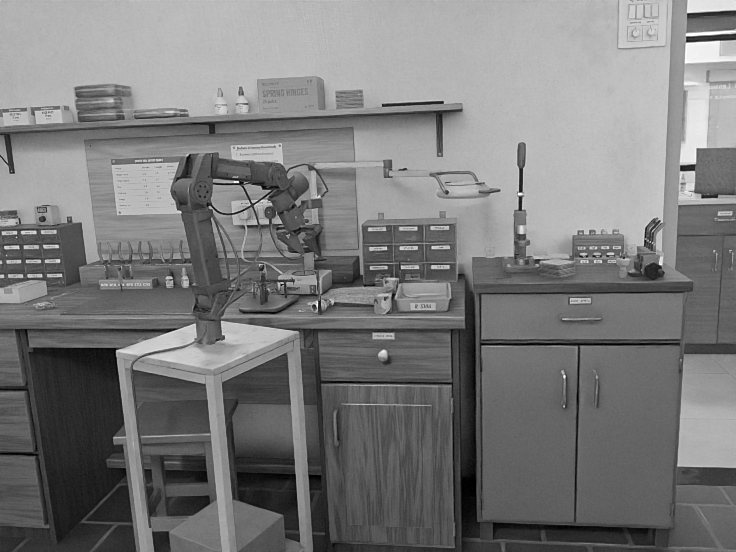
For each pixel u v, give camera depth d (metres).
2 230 2.456
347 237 2.409
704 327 3.736
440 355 1.875
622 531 2.161
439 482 1.953
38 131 2.398
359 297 1.976
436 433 1.923
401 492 1.973
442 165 2.324
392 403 1.924
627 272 2.000
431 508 1.970
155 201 2.484
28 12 2.423
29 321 1.998
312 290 2.119
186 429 2.003
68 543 2.221
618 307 1.910
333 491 2.007
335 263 2.294
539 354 1.970
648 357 1.926
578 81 2.207
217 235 2.477
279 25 2.307
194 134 2.427
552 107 2.235
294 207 1.768
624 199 2.261
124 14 2.375
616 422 1.978
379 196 2.377
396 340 1.884
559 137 2.251
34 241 2.469
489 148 2.290
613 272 2.008
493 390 2.012
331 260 2.349
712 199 3.582
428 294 2.055
